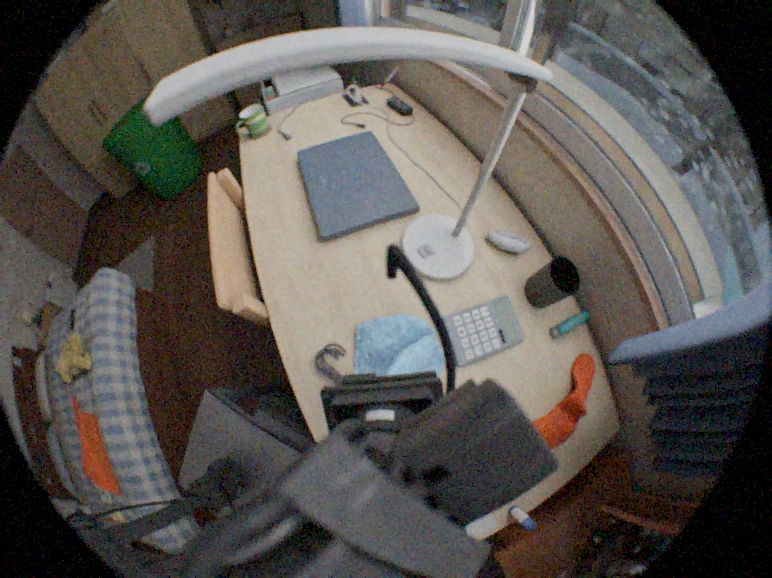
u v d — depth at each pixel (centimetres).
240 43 121.4
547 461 6.3
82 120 59.9
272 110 77.8
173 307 120.4
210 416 51.8
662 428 15.0
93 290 61.7
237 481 41.4
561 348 41.2
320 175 54.6
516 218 52.5
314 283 47.5
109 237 147.6
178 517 18.2
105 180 131.8
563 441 33.2
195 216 145.1
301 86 74.1
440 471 8.7
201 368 107.7
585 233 37.6
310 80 75.9
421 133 63.7
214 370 107.7
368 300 46.1
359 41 7.6
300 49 6.8
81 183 130.4
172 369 105.1
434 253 47.6
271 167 60.1
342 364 42.0
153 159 114.1
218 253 40.2
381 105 70.2
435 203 53.9
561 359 40.4
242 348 112.4
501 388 8.2
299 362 42.1
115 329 67.4
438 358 41.4
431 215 50.8
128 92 83.1
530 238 50.5
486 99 43.2
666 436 13.3
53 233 93.6
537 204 48.1
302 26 144.4
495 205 53.8
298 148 62.5
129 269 131.6
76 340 47.9
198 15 74.6
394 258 11.2
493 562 37.3
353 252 49.8
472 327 42.4
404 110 64.8
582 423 34.6
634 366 23.3
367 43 7.8
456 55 10.0
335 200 51.6
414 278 11.6
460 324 42.8
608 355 38.0
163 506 39.4
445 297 46.0
